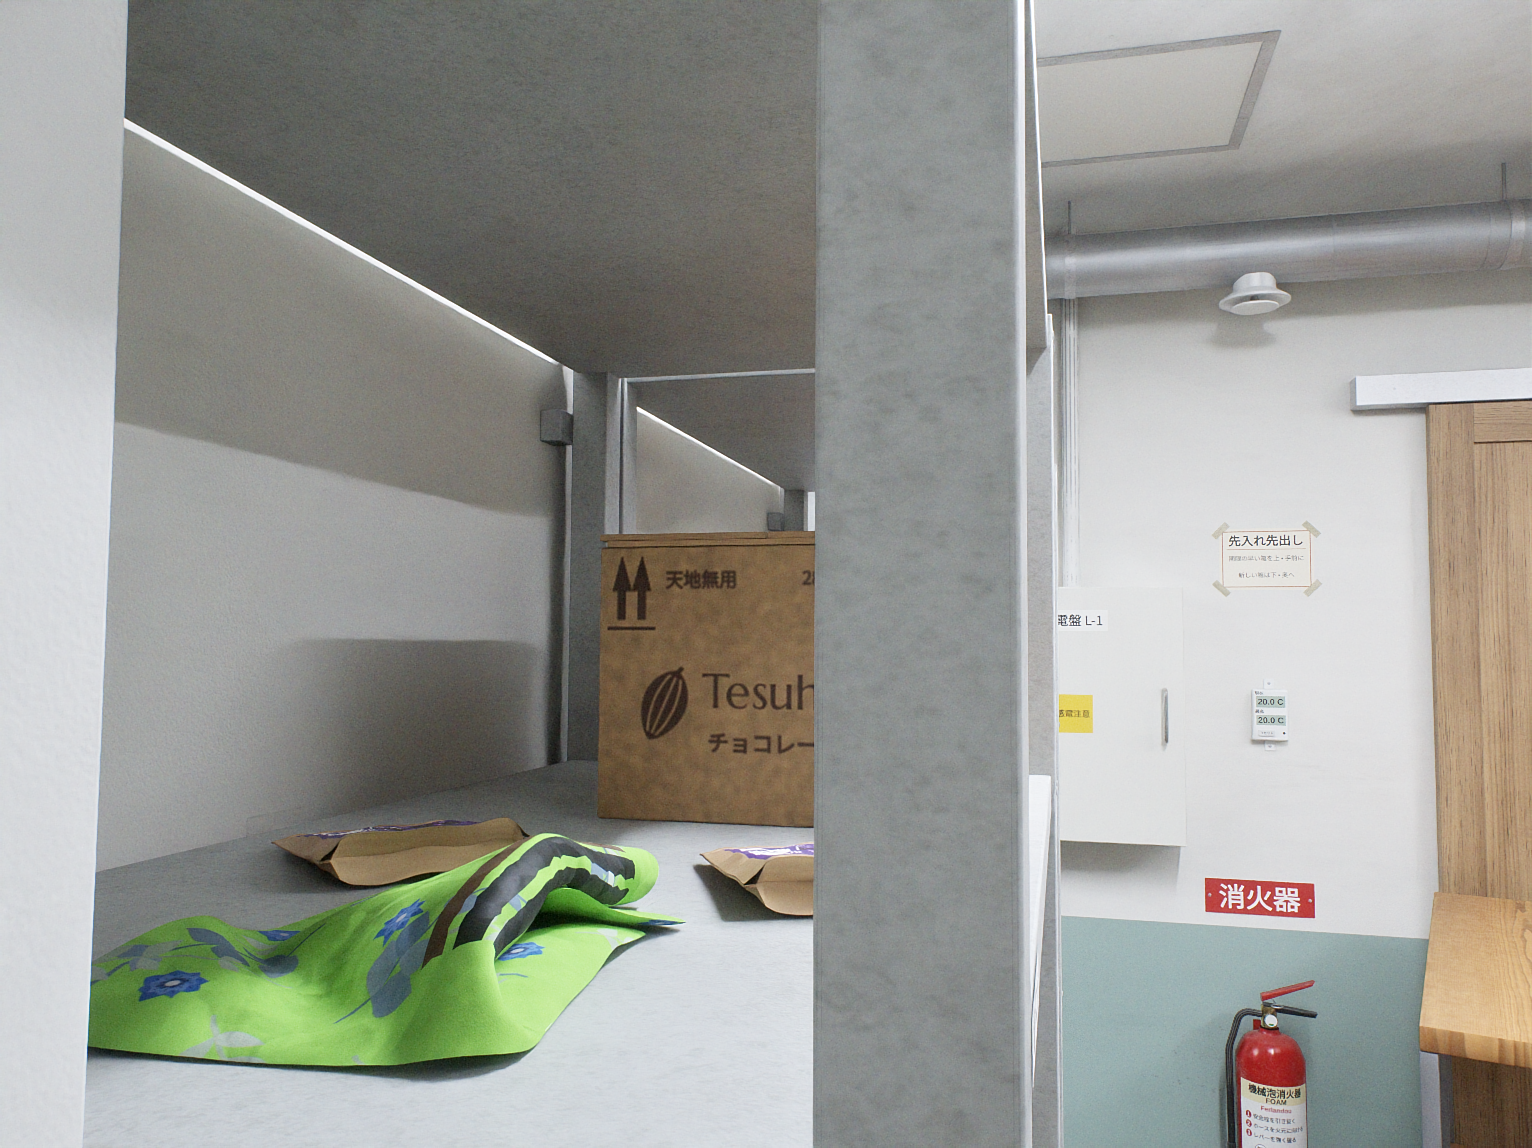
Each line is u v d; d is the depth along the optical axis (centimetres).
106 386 18.4
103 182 18.4
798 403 124.9
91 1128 26.5
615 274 81.5
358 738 80.6
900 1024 19.5
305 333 75.4
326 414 77.5
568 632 115.0
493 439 100.1
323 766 76.8
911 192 20.3
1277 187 263.0
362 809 76.5
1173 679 267.9
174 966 34.8
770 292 85.5
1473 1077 256.6
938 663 19.7
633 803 72.4
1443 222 245.9
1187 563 281.6
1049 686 99.1
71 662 17.7
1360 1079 266.1
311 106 56.3
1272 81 213.9
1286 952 271.3
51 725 17.3
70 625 17.7
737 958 40.8
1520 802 258.5
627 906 48.8
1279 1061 255.2
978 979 19.3
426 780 89.2
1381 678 269.8
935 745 19.6
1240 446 280.2
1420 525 269.7
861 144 20.6
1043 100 221.0
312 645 75.8
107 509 18.4
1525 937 212.5
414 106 56.2
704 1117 27.2
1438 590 263.8
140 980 33.8
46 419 17.3
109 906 48.5
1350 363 275.4
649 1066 30.4
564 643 114.0
